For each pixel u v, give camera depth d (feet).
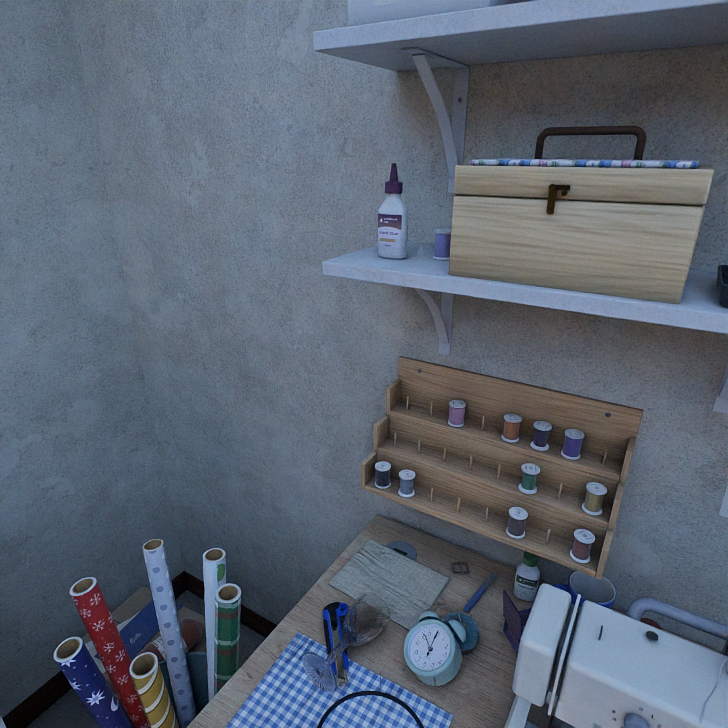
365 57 2.326
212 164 3.693
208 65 3.402
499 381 3.062
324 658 2.841
